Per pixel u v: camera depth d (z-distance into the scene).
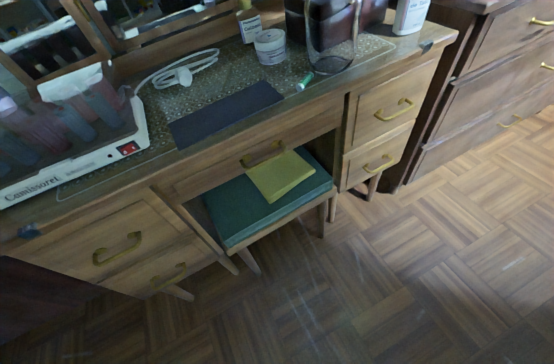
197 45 0.671
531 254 0.864
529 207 0.961
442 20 0.559
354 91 0.491
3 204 0.395
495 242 0.908
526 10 0.534
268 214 0.652
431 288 0.856
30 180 0.389
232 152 0.457
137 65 0.640
